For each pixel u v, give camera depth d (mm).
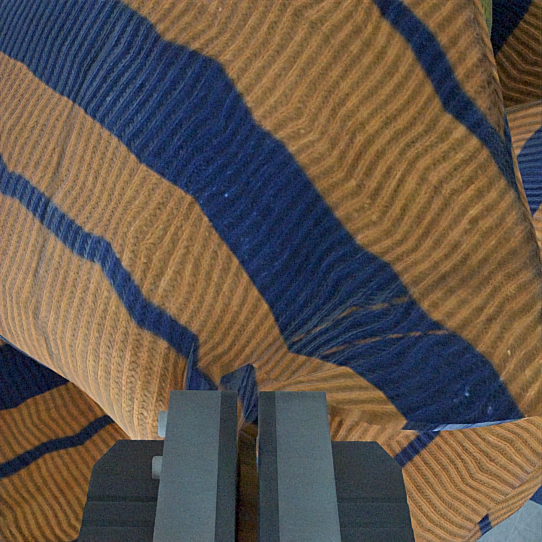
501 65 240
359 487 124
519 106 196
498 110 156
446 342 146
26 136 167
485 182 154
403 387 142
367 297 149
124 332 150
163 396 148
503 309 150
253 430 139
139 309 149
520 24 235
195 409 128
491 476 249
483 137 155
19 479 281
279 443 123
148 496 122
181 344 150
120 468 126
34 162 165
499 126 156
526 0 233
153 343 149
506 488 250
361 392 140
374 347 145
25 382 289
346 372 141
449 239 152
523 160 209
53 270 158
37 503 280
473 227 153
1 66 177
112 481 124
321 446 123
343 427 187
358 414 139
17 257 164
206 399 130
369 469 127
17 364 290
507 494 251
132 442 131
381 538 117
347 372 142
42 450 284
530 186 217
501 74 240
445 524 252
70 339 155
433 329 147
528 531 318
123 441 131
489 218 153
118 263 151
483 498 250
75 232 156
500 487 249
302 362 146
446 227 153
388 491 124
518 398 148
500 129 156
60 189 159
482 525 276
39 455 284
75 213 157
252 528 129
